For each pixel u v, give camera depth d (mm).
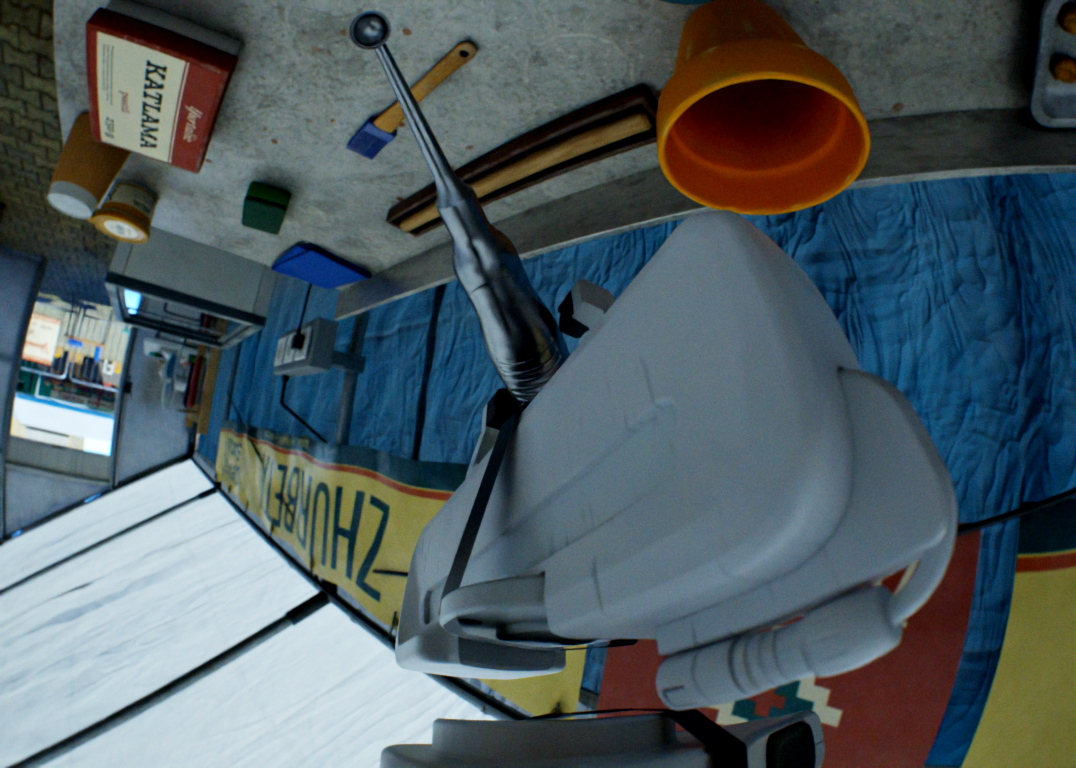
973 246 370
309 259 729
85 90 247
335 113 375
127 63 205
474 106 369
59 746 398
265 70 300
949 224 397
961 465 359
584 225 484
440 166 105
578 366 112
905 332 448
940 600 294
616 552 73
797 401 52
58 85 220
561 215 512
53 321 3666
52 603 998
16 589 1210
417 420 1121
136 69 215
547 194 515
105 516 2138
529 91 345
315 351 1006
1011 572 281
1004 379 330
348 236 661
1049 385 295
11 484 2147
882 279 484
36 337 3457
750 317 63
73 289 3377
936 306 409
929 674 271
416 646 123
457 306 1111
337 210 578
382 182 507
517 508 117
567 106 360
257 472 1726
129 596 1108
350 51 293
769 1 202
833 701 333
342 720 688
